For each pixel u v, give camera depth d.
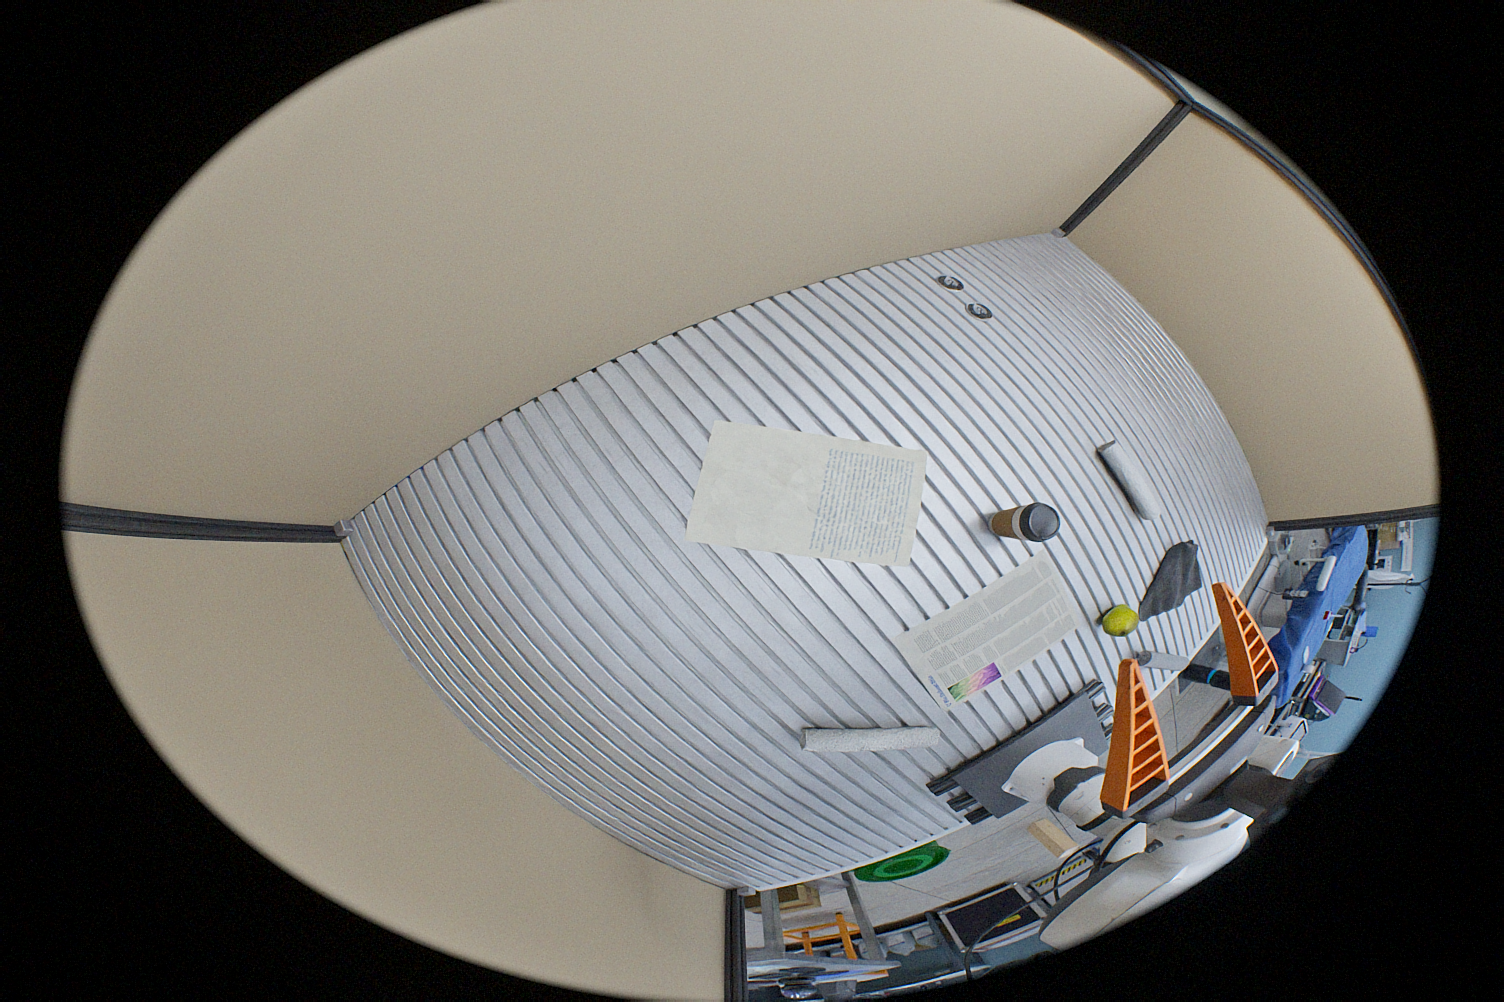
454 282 0.260
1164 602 0.503
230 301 0.095
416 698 0.416
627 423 0.548
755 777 0.458
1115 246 0.573
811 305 0.590
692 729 0.474
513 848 0.250
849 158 0.288
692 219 0.331
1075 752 0.385
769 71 0.128
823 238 0.464
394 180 0.115
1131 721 0.096
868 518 0.533
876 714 0.483
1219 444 0.585
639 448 0.542
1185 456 0.573
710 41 0.079
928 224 0.505
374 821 0.139
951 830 0.426
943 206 0.451
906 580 0.520
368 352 0.266
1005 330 0.598
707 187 0.285
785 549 0.523
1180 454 0.573
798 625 0.507
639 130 0.176
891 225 0.479
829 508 0.534
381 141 0.072
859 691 0.490
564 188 0.215
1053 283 0.633
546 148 0.160
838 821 0.437
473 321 0.327
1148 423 0.581
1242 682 0.086
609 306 0.431
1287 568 1.103
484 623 0.492
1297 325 0.245
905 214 0.453
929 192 0.400
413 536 0.509
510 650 0.486
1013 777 0.413
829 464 0.544
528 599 0.501
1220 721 0.085
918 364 0.583
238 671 0.158
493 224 0.218
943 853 0.622
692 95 0.147
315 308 0.174
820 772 0.461
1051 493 0.548
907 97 0.177
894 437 0.554
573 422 0.547
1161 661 0.450
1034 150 0.292
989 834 0.960
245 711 0.126
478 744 0.436
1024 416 0.578
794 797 0.451
